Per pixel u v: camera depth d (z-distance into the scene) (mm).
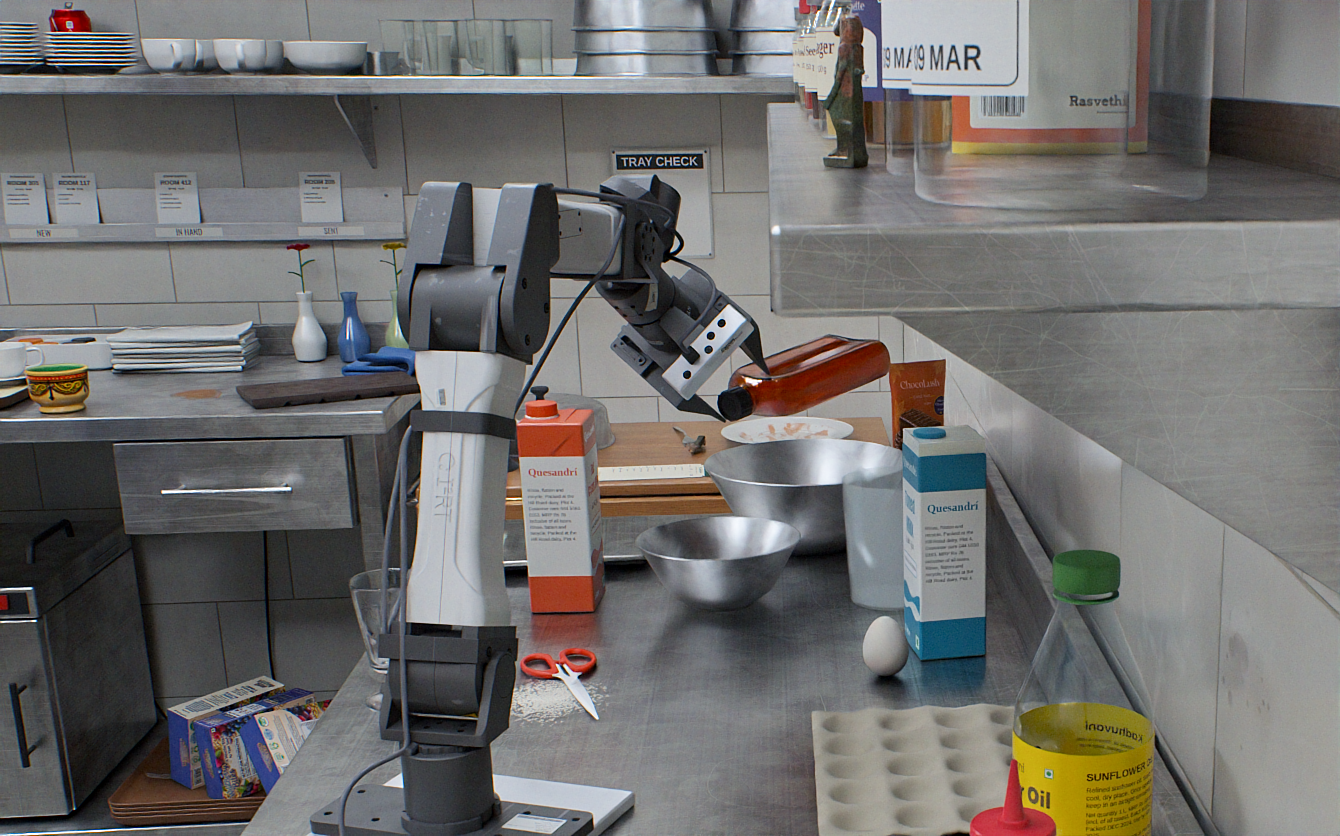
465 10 3210
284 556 3458
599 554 1807
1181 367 693
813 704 1526
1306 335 695
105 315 3291
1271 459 708
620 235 1409
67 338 3219
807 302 552
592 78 2985
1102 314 683
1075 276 560
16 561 3032
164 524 2821
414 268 1228
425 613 1216
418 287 1223
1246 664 966
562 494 1743
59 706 2974
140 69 3166
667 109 3300
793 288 551
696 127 3315
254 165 3245
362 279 3325
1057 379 688
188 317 3309
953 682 1579
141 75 2935
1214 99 949
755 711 1510
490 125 3272
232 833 3005
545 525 1751
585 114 3286
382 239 3308
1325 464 711
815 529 1936
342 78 2940
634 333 1628
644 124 3303
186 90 2918
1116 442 699
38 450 3347
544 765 1395
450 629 1242
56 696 2968
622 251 1426
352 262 3314
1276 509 715
